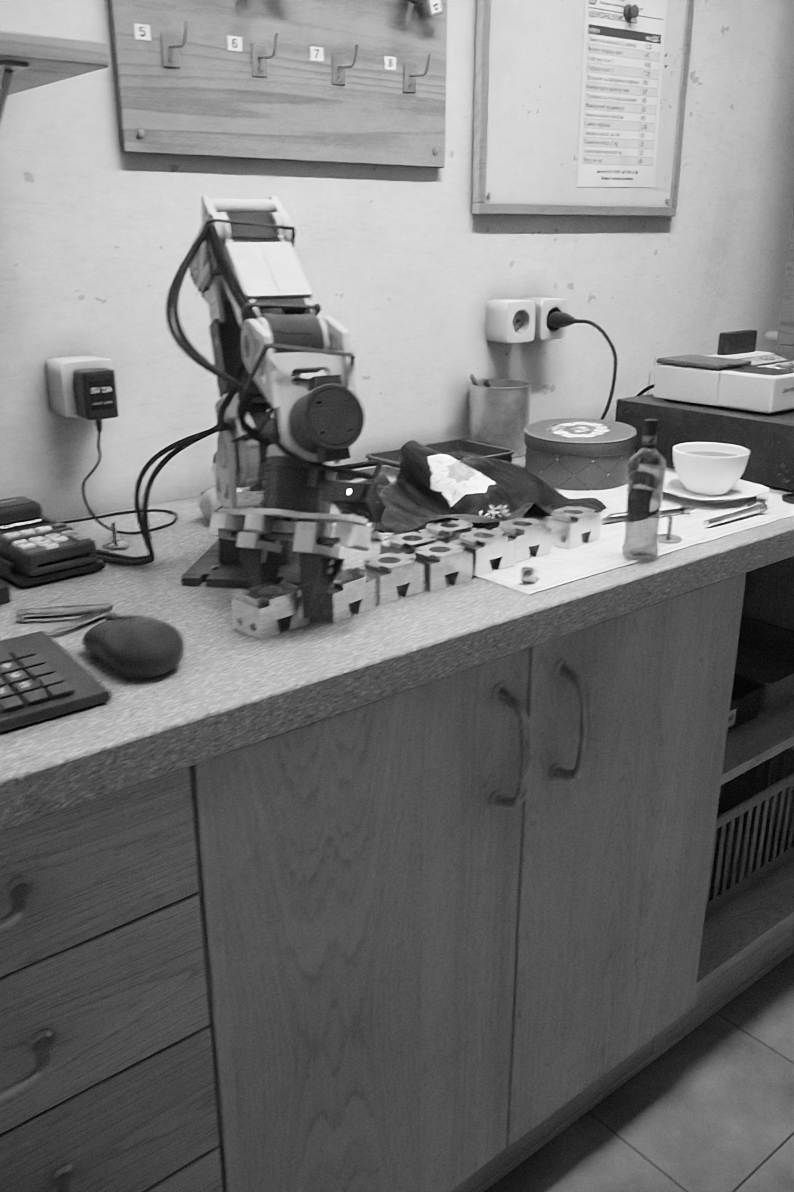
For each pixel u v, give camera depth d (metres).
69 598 1.034
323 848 0.958
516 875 1.166
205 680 0.844
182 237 1.324
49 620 0.970
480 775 1.077
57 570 1.075
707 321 2.079
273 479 0.937
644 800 1.300
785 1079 1.612
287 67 1.339
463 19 1.510
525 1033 1.267
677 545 1.202
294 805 0.921
